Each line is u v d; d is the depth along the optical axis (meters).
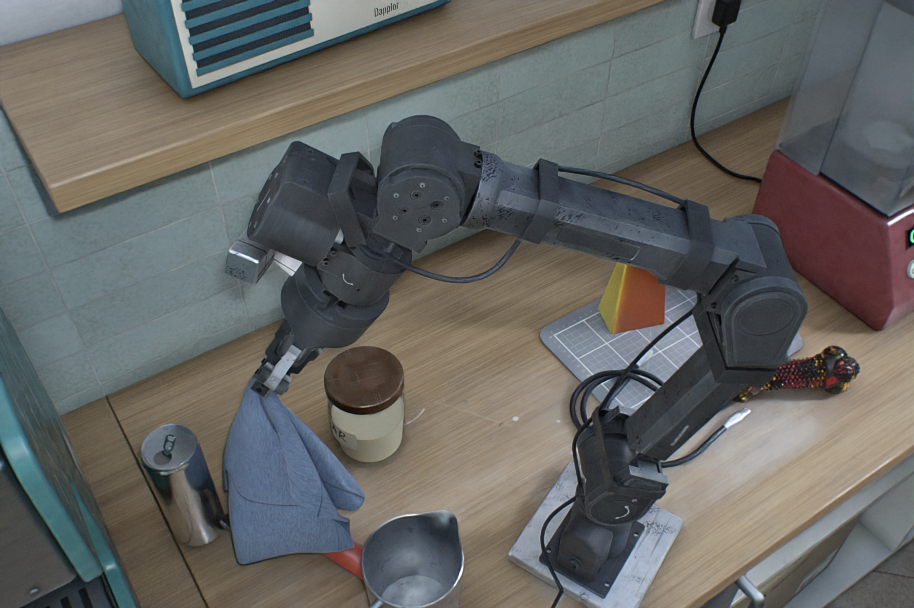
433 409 1.115
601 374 1.135
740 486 1.039
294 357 0.703
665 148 1.493
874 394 1.135
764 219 0.695
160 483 0.883
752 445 1.079
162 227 1.017
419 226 0.602
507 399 1.127
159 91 0.749
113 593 0.826
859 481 1.045
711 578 0.959
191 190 1.009
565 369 1.161
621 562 0.949
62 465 0.722
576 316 1.223
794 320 0.664
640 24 1.265
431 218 0.597
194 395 1.128
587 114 1.322
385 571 0.923
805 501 1.026
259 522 0.887
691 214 0.653
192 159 0.715
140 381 1.144
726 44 1.409
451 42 0.807
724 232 0.662
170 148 0.698
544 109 1.261
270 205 0.603
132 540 0.987
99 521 0.864
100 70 0.771
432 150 0.587
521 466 1.057
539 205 0.608
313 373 1.155
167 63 0.716
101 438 1.082
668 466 1.052
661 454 0.821
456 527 0.869
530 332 1.206
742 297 0.648
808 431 1.094
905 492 1.750
